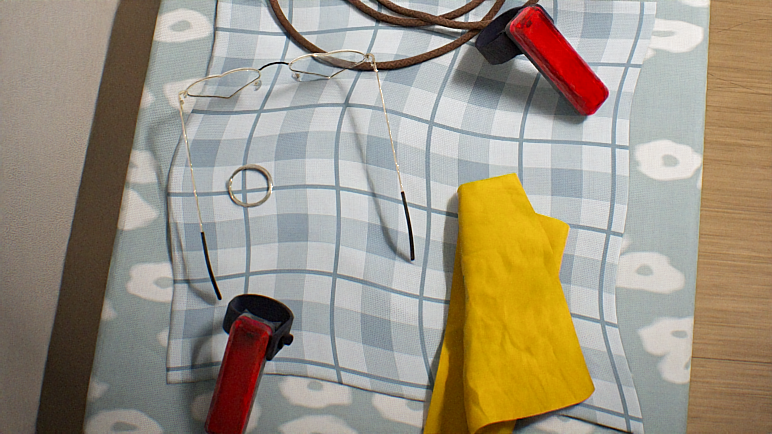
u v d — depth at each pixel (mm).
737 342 1930
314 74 1122
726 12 2120
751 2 2125
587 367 1039
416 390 1035
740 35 2105
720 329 1938
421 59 1130
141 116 1124
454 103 1121
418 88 1126
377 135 1111
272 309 1049
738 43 2100
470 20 1148
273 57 1137
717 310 1948
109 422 1030
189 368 1044
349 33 1145
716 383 1909
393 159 1103
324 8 1154
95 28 1186
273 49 1140
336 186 1097
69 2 1114
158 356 1049
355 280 1066
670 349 1043
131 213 1092
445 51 1133
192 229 1084
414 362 1043
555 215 1084
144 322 1059
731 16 2117
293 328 1055
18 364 1054
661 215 1083
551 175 1097
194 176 1100
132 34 1295
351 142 1110
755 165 2027
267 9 1155
